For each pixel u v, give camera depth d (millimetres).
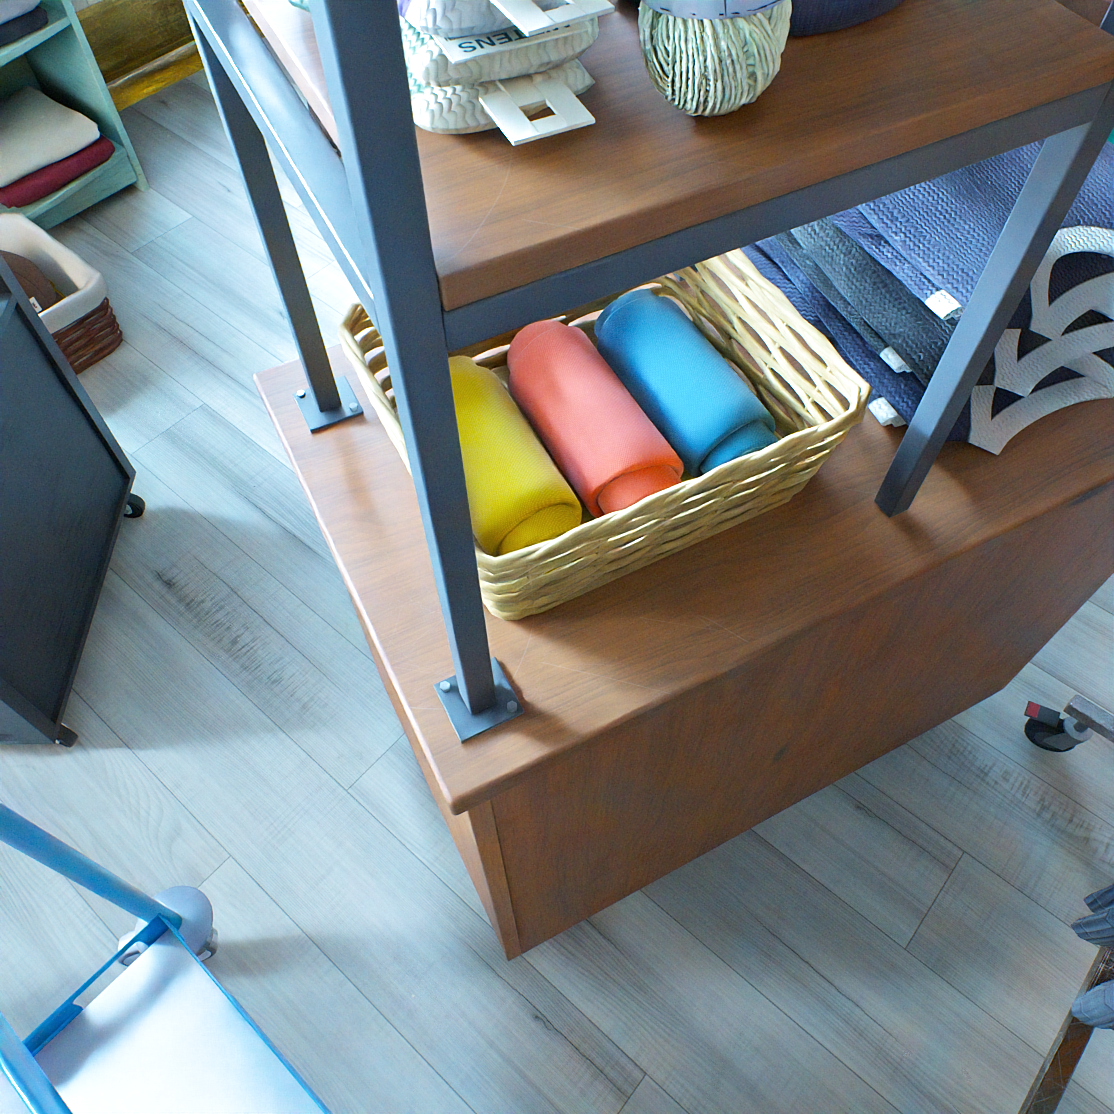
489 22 360
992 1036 1227
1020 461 812
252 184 646
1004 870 1346
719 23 358
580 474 739
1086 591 1147
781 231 425
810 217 428
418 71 378
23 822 810
